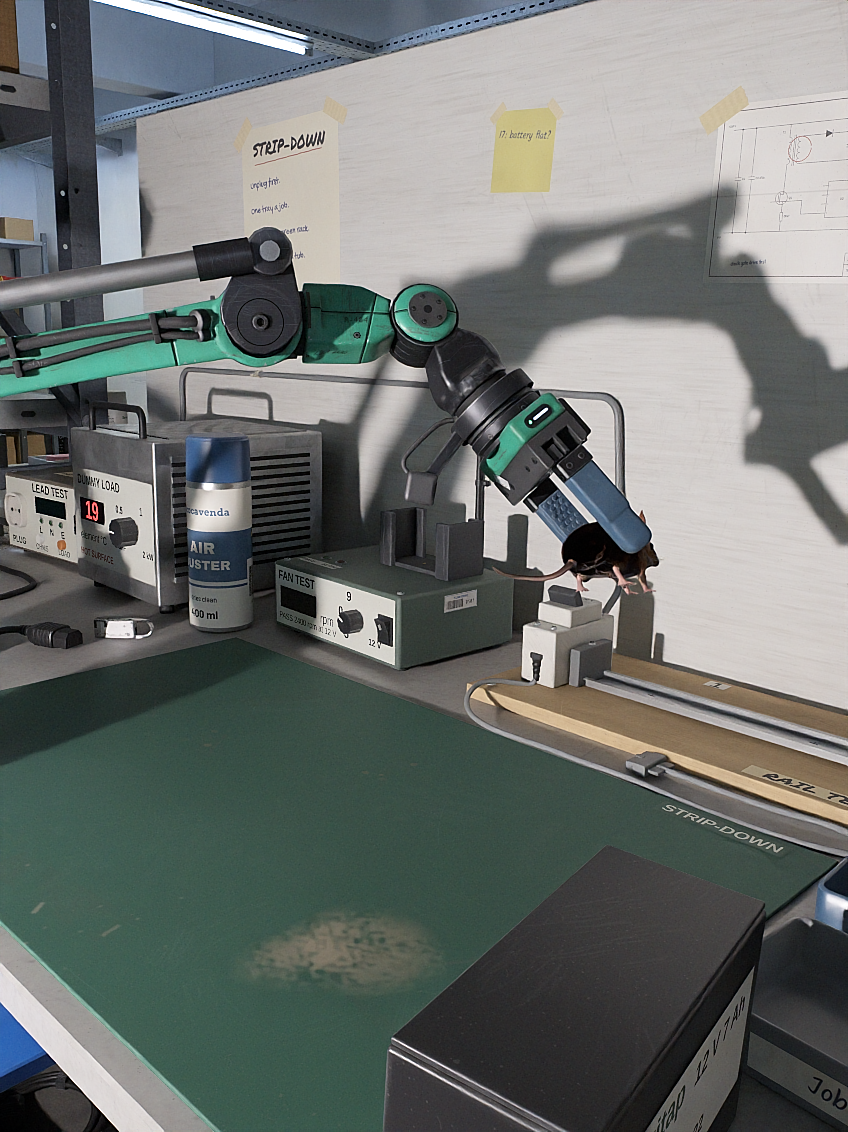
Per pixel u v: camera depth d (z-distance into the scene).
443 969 0.500
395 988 0.485
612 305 0.956
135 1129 0.414
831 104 0.792
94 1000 0.472
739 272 0.861
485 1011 0.318
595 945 0.355
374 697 0.873
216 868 0.590
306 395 1.292
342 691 0.887
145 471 1.090
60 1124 1.235
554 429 0.597
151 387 1.550
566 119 0.964
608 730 0.786
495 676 0.906
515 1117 0.282
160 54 5.953
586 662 0.881
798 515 0.856
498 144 1.023
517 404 0.610
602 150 0.941
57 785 0.693
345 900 0.559
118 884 0.571
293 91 1.231
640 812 0.670
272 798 0.680
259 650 0.997
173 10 4.147
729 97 0.848
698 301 0.894
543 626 0.882
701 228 0.883
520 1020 0.315
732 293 0.871
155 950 0.511
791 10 0.804
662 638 0.967
